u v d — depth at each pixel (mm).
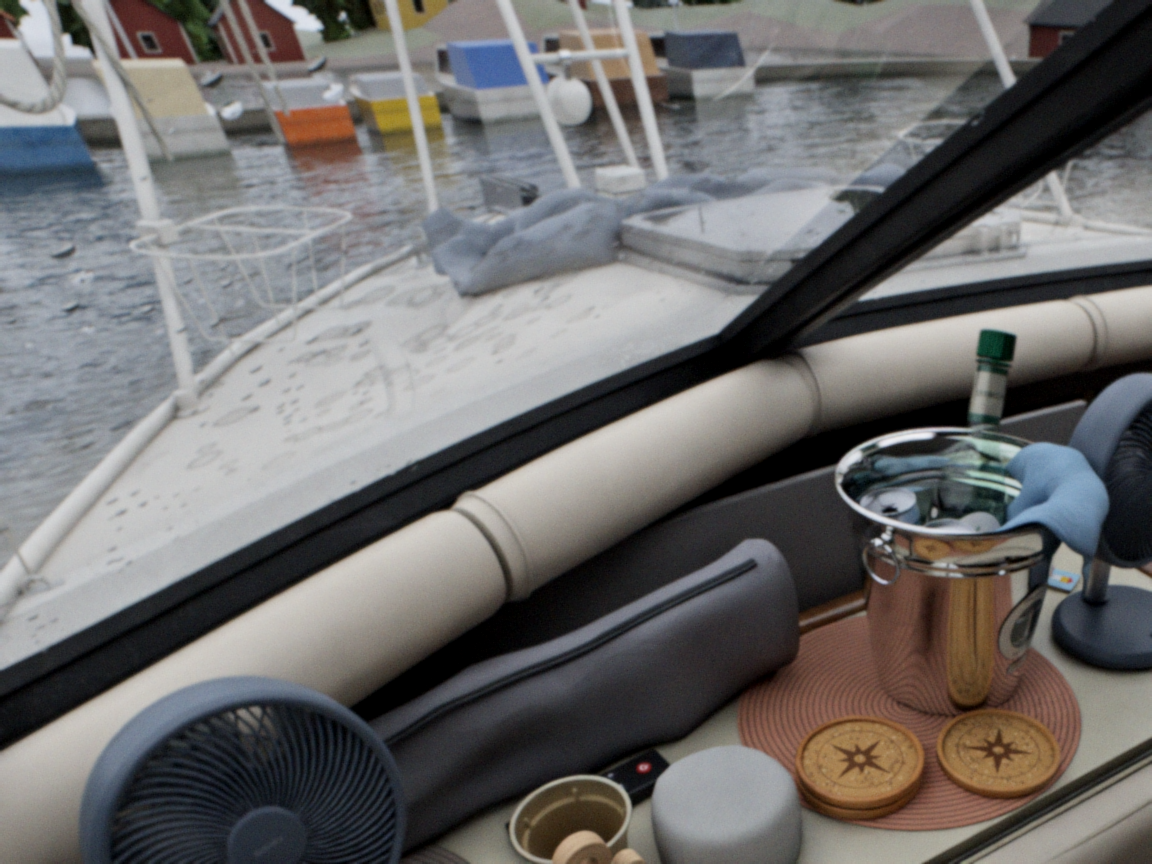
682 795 707
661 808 700
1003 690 861
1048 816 800
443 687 674
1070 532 696
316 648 569
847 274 695
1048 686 904
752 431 835
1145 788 824
